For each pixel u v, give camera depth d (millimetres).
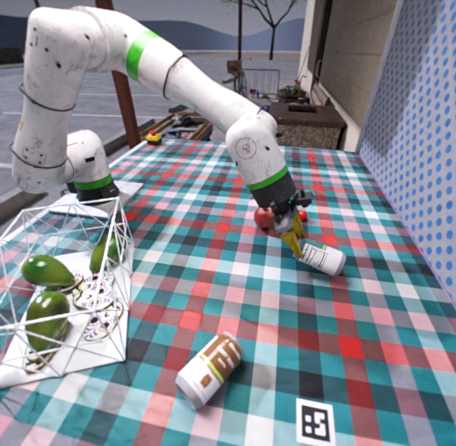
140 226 821
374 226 826
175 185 1059
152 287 615
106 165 885
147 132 2621
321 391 428
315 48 4741
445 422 386
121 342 467
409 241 762
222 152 1383
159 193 1002
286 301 583
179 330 522
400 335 511
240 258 701
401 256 707
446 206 637
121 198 943
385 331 519
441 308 564
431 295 594
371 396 420
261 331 522
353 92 1784
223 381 413
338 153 1386
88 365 455
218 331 521
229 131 491
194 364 408
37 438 368
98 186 877
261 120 506
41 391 422
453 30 665
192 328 526
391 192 953
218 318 546
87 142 800
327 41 3285
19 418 388
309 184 1072
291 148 1444
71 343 489
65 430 378
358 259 698
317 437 374
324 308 567
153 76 572
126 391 426
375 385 434
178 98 604
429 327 525
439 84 711
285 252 721
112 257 635
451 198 622
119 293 592
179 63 566
